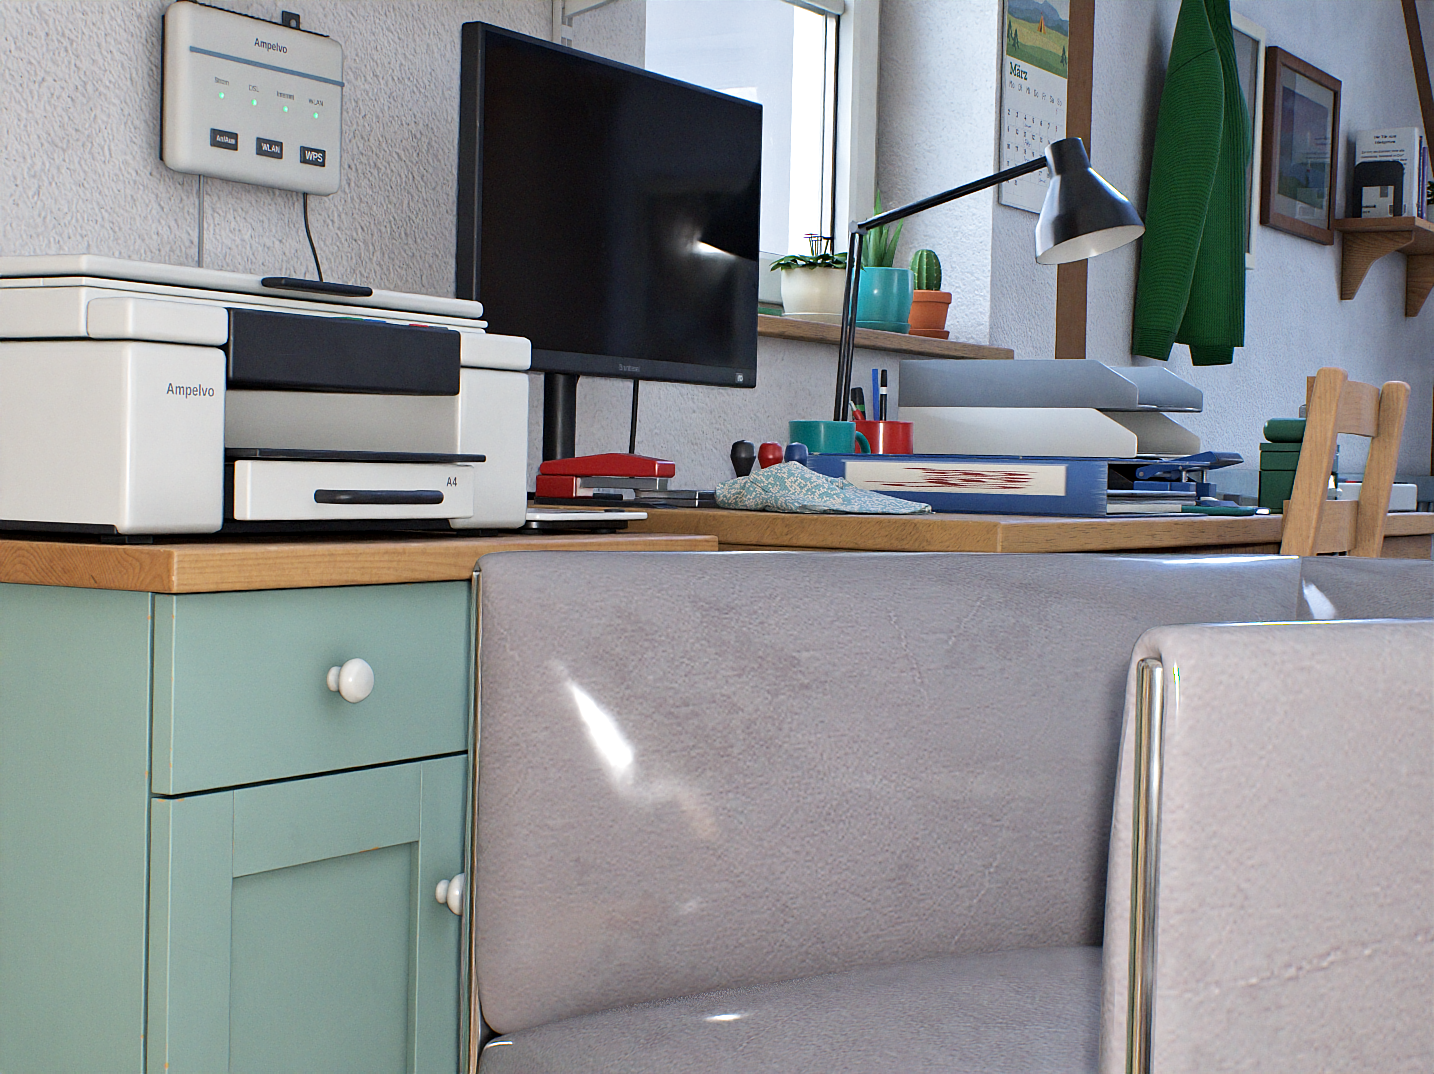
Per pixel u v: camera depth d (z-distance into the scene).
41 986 1.530
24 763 1.536
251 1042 1.554
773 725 1.435
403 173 2.376
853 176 3.609
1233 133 4.146
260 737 1.540
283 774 1.561
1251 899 0.864
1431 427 5.989
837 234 3.617
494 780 1.425
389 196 2.358
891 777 1.443
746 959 1.431
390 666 1.654
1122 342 4.109
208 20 2.071
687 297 2.532
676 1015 1.340
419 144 2.396
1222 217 4.137
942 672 1.479
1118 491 2.619
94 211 2.016
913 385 3.185
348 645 1.614
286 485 1.583
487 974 1.432
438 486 1.727
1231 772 0.858
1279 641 0.874
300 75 2.176
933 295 3.482
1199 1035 0.857
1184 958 0.853
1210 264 4.127
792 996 1.321
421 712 1.687
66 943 1.518
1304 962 0.875
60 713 1.518
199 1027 1.500
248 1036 1.552
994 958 1.344
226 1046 1.522
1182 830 0.851
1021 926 1.468
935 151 3.664
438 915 1.712
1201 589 1.630
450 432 1.780
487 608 1.429
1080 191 2.835
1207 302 4.130
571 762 1.416
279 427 1.868
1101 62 3.980
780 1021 1.281
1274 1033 0.870
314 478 1.608
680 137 2.509
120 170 2.040
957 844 1.448
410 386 1.720
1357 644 0.891
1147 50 4.165
